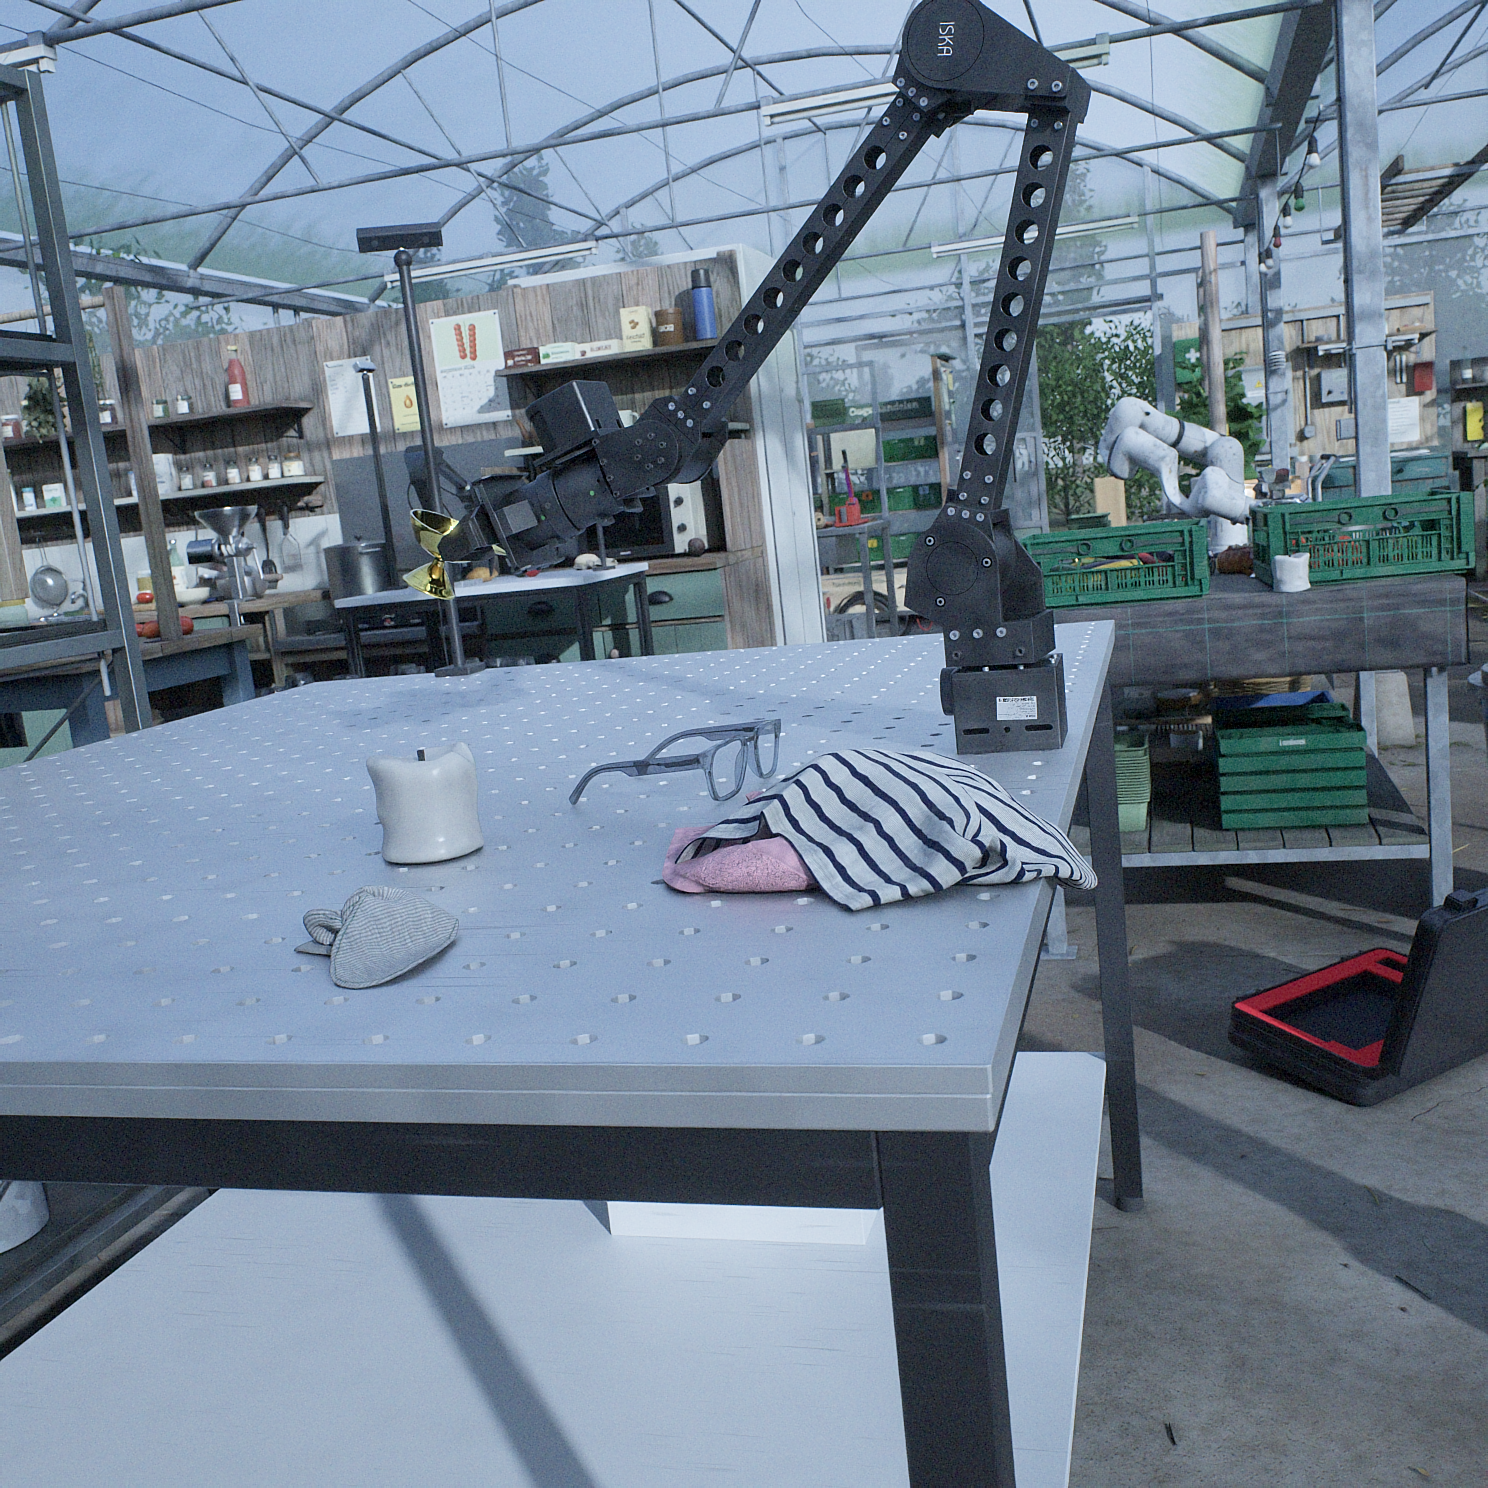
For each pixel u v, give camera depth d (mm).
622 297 5629
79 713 3637
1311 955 3172
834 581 9439
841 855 828
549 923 834
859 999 657
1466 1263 1945
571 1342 1564
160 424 6067
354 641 4706
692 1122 608
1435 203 7643
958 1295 602
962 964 688
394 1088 645
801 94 5375
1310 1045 2487
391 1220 1888
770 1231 1727
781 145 11262
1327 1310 1875
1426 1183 2162
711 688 1794
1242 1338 1836
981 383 1166
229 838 1182
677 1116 610
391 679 2335
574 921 832
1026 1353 1458
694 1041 636
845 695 1610
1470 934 2287
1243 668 3045
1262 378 10417
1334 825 3213
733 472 5339
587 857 984
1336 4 5289
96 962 855
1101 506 5111
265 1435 1457
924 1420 617
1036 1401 1381
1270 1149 2318
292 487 6169
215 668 4150
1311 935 3290
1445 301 22362
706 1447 1366
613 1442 1388
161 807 1365
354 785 1371
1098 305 10908
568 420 1299
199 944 881
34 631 2096
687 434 1257
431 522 1395
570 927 821
